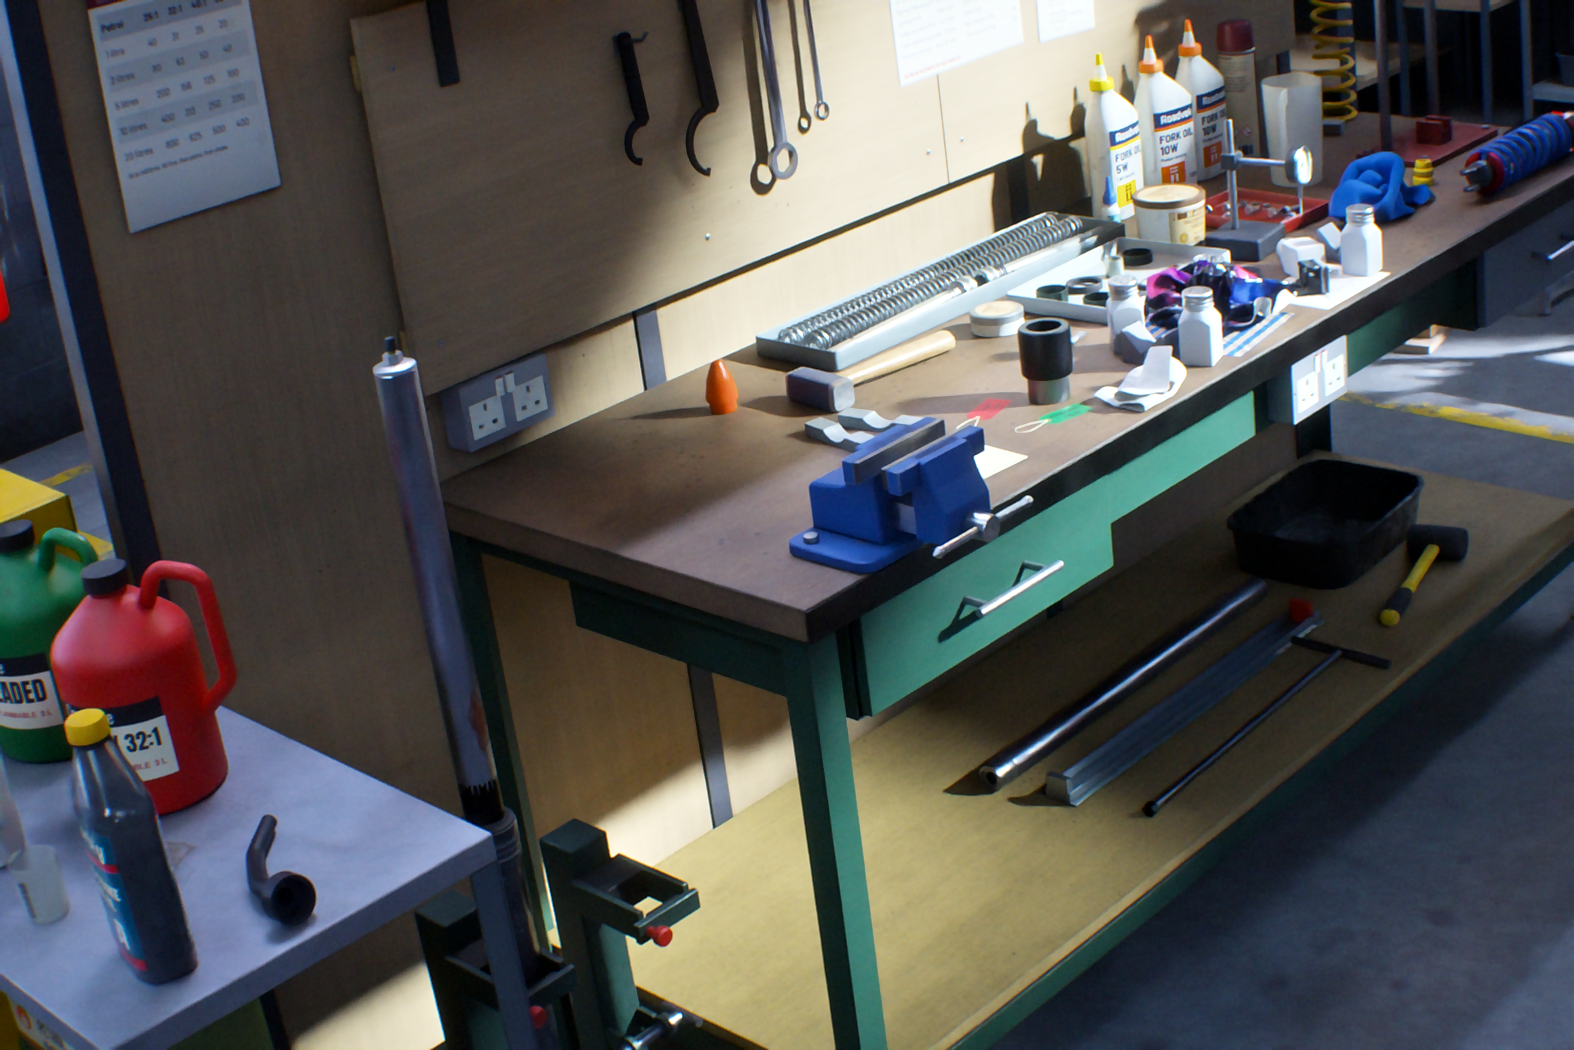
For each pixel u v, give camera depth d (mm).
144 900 1882
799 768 2509
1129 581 3912
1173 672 3578
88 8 2370
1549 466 4682
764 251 3161
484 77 2748
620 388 3066
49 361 6068
